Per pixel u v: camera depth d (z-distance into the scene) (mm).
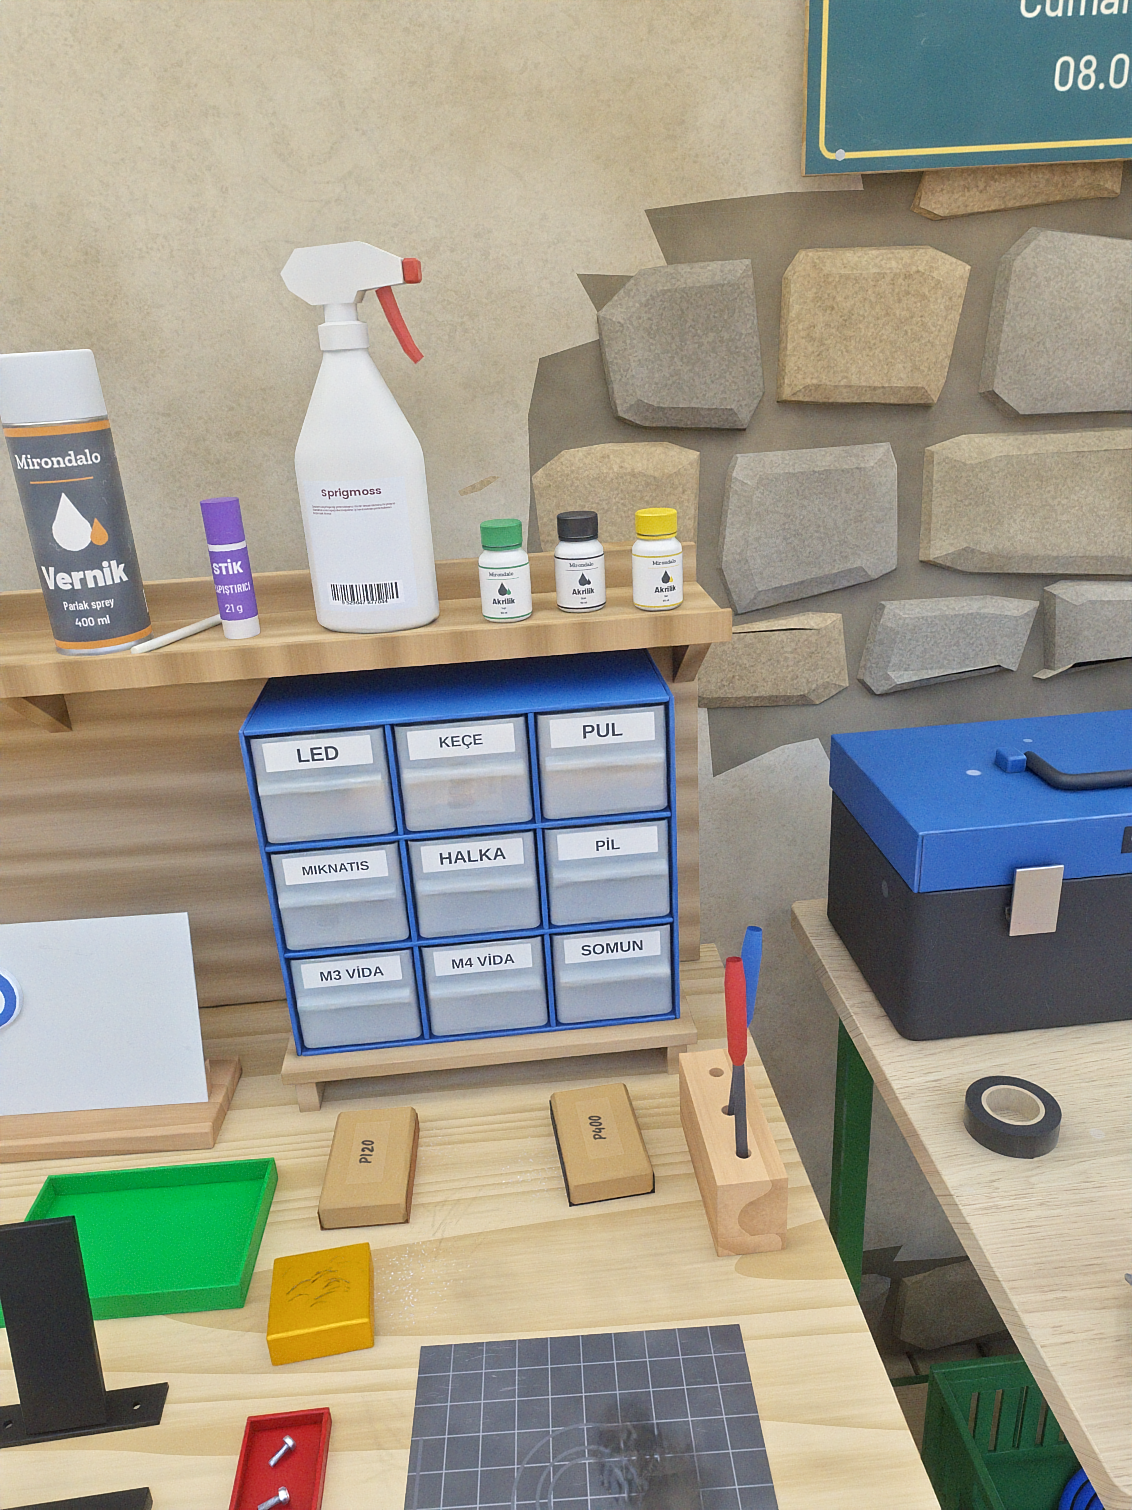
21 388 687
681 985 886
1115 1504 525
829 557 1031
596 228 906
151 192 866
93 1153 798
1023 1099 755
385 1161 747
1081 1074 795
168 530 967
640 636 744
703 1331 633
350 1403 604
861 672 1089
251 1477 565
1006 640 1078
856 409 996
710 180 900
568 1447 572
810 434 1001
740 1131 686
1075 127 887
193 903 929
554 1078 854
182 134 855
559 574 782
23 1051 816
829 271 930
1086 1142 731
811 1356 616
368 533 737
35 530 725
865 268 931
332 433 717
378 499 729
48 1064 817
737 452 1001
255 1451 578
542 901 794
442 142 875
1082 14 857
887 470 1008
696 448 996
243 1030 937
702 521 1022
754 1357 617
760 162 897
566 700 746
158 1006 813
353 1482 563
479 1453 572
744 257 933
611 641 743
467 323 925
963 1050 828
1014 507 1027
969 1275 1402
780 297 954
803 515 1013
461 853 773
